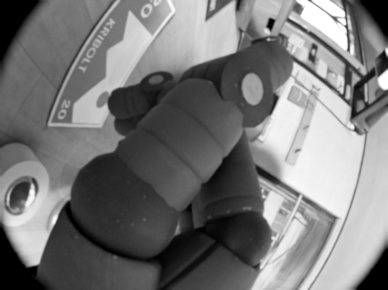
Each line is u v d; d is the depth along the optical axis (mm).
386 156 1222
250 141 1614
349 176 1599
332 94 1872
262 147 1608
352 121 244
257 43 51
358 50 2353
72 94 111
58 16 62
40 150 104
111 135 200
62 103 106
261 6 732
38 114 89
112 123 188
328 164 1615
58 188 145
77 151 153
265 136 1594
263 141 1581
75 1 65
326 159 1628
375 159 1403
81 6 71
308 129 1652
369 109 199
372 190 1253
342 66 2123
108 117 175
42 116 94
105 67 129
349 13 3086
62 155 133
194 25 214
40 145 102
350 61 2148
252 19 885
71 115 121
